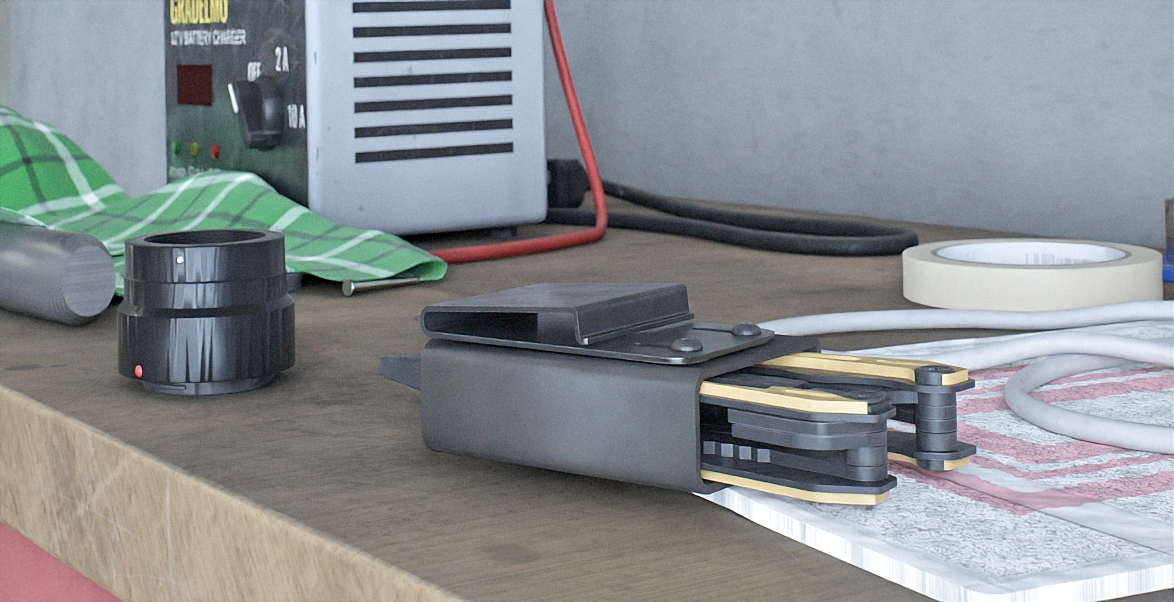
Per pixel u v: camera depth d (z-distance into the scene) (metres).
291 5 1.034
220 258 0.643
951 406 0.477
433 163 1.053
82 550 0.605
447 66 1.059
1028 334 0.696
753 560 0.436
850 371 0.496
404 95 1.045
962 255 0.853
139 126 2.139
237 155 1.094
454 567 0.437
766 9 1.237
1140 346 0.610
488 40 1.073
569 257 0.993
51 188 1.198
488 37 1.073
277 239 0.660
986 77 1.079
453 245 1.059
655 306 0.518
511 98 1.079
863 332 0.740
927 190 1.118
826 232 1.053
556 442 0.495
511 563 0.439
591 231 1.051
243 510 0.504
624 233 1.096
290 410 0.619
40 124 1.245
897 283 0.869
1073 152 1.027
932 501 0.464
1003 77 1.068
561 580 0.425
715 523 0.469
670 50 1.323
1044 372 0.598
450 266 0.970
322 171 1.018
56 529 0.625
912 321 0.738
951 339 0.719
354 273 0.892
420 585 0.427
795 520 0.452
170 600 0.545
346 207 1.025
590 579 0.425
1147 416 0.553
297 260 0.920
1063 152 1.033
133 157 2.155
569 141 1.427
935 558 0.416
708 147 1.289
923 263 0.803
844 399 0.449
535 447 0.500
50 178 1.202
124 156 2.178
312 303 0.854
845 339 0.725
